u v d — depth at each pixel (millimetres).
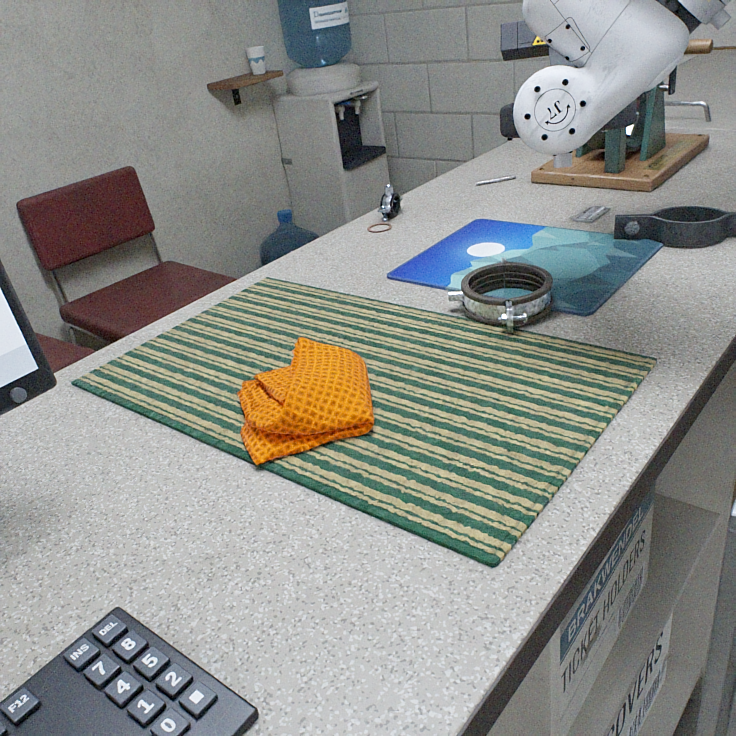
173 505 636
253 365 835
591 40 601
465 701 436
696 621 1317
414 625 490
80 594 556
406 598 512
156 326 977
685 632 1346
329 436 674
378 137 3043
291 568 552
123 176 2429
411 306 929
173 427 744
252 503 625
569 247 1023
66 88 2291
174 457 701
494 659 459
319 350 745
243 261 3024
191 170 2724
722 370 745
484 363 773
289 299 988
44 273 2371
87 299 2359
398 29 3044
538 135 634
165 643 484
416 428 684
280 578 544
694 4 836
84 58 2314
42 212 2256
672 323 805
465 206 1252
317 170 2957
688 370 719
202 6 2603
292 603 521
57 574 579
